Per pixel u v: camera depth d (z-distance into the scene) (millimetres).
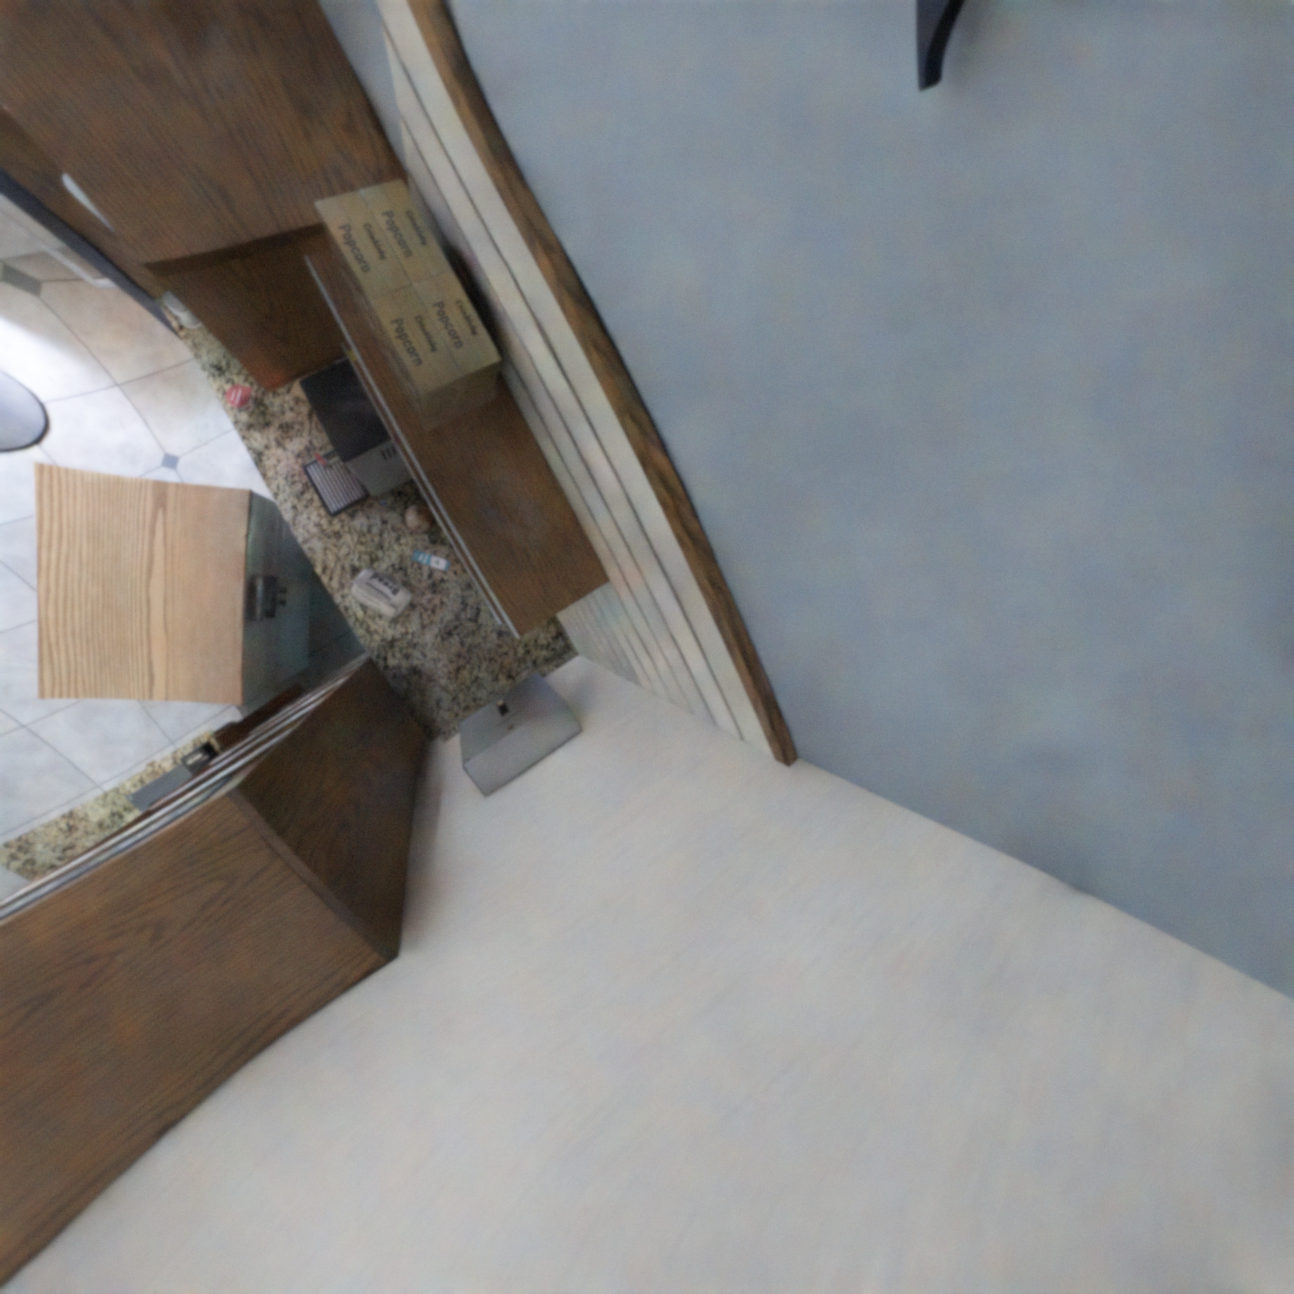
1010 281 154
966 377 188
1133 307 135
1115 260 133
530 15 271
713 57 196
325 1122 382
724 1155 243
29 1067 423
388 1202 307
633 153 266
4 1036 414
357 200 467
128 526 1143
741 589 484
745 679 542
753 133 200
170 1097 467
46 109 460
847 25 156
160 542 1181
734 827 525
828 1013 288
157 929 445
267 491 1905
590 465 599
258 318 653
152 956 445
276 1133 398
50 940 414
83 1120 443
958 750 318
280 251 562
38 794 1634
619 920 476
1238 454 135
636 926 457
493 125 358
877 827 418
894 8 147
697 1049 308
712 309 301
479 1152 303
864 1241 204
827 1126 234
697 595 541
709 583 493
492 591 718
